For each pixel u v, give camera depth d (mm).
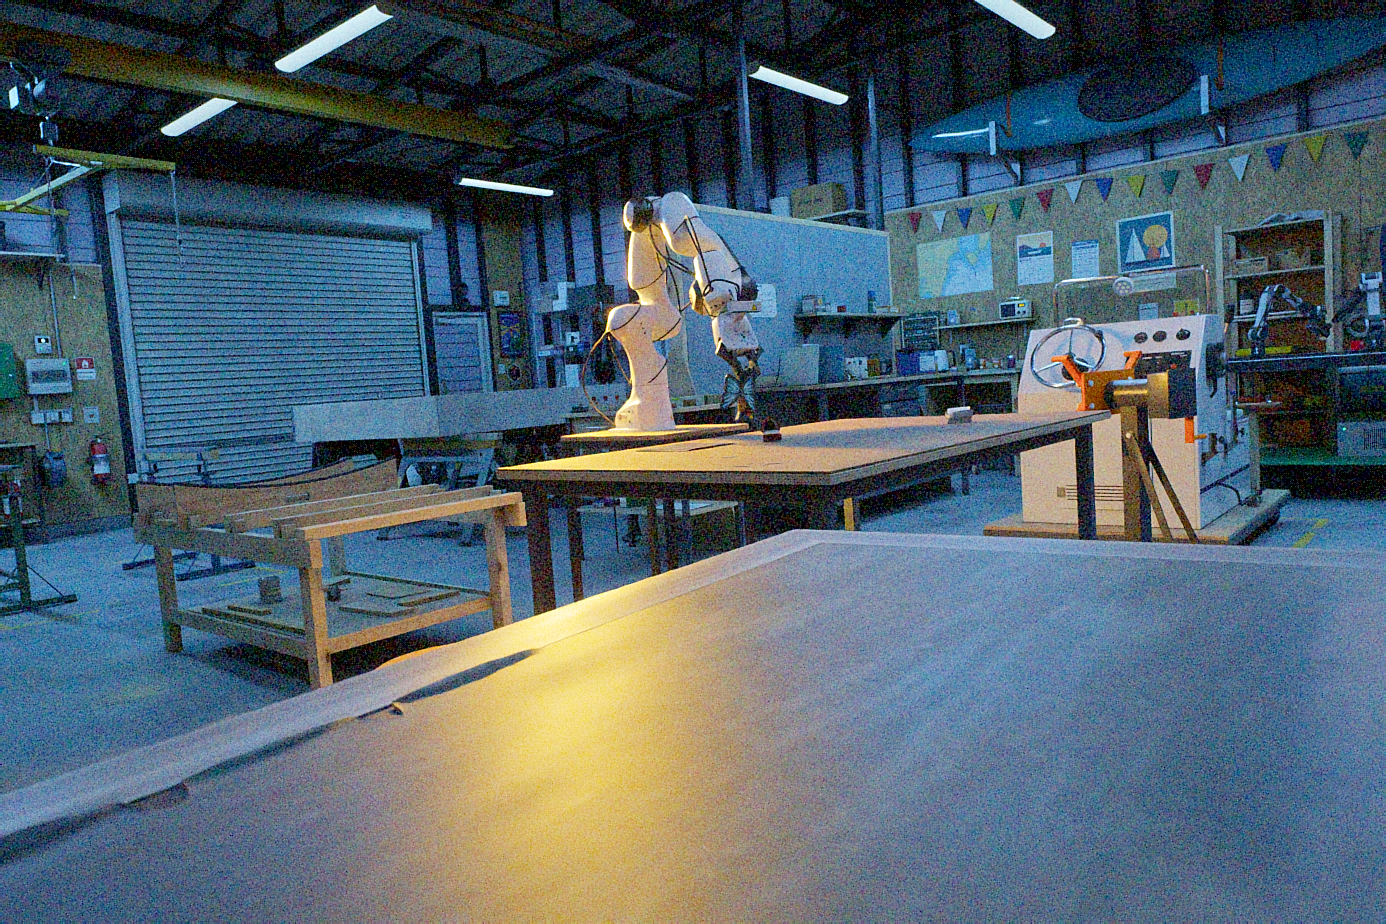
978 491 7109
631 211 2727
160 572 3955
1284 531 4809
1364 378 6309
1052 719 541
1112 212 7616
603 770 514
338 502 3706
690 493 1859
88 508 8583
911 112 8739
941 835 417
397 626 3449
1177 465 4155
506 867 416
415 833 456
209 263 9346
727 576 998
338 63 8020
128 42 7226
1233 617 716
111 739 2927
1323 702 537
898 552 1062
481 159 11004
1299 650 630
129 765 573
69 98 8043
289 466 9964
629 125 8774
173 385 9100
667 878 397
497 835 447
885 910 362
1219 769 462
